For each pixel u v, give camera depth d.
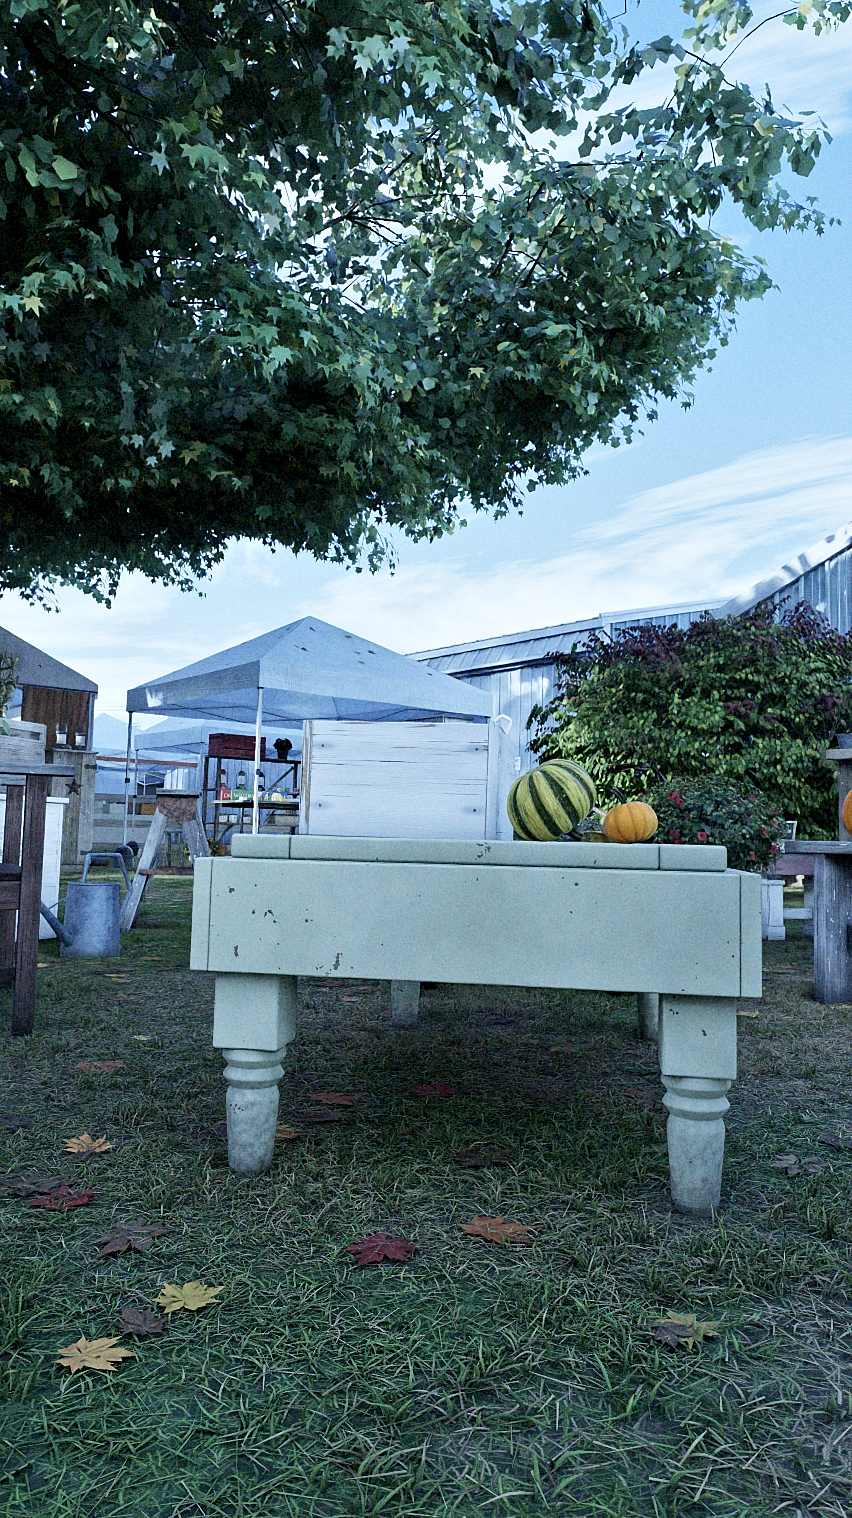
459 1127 1.550
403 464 7.015
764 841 3.797
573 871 1.228
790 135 6.541
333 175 5.857
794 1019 2.582
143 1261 1.044
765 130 6.485
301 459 6.689
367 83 5.143
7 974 2.163
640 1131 1.541
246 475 6.541
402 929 1.257
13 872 2.212
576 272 7.203
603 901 1.219
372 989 2.918
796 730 7.610
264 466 6.875
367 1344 0.880
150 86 5.766
